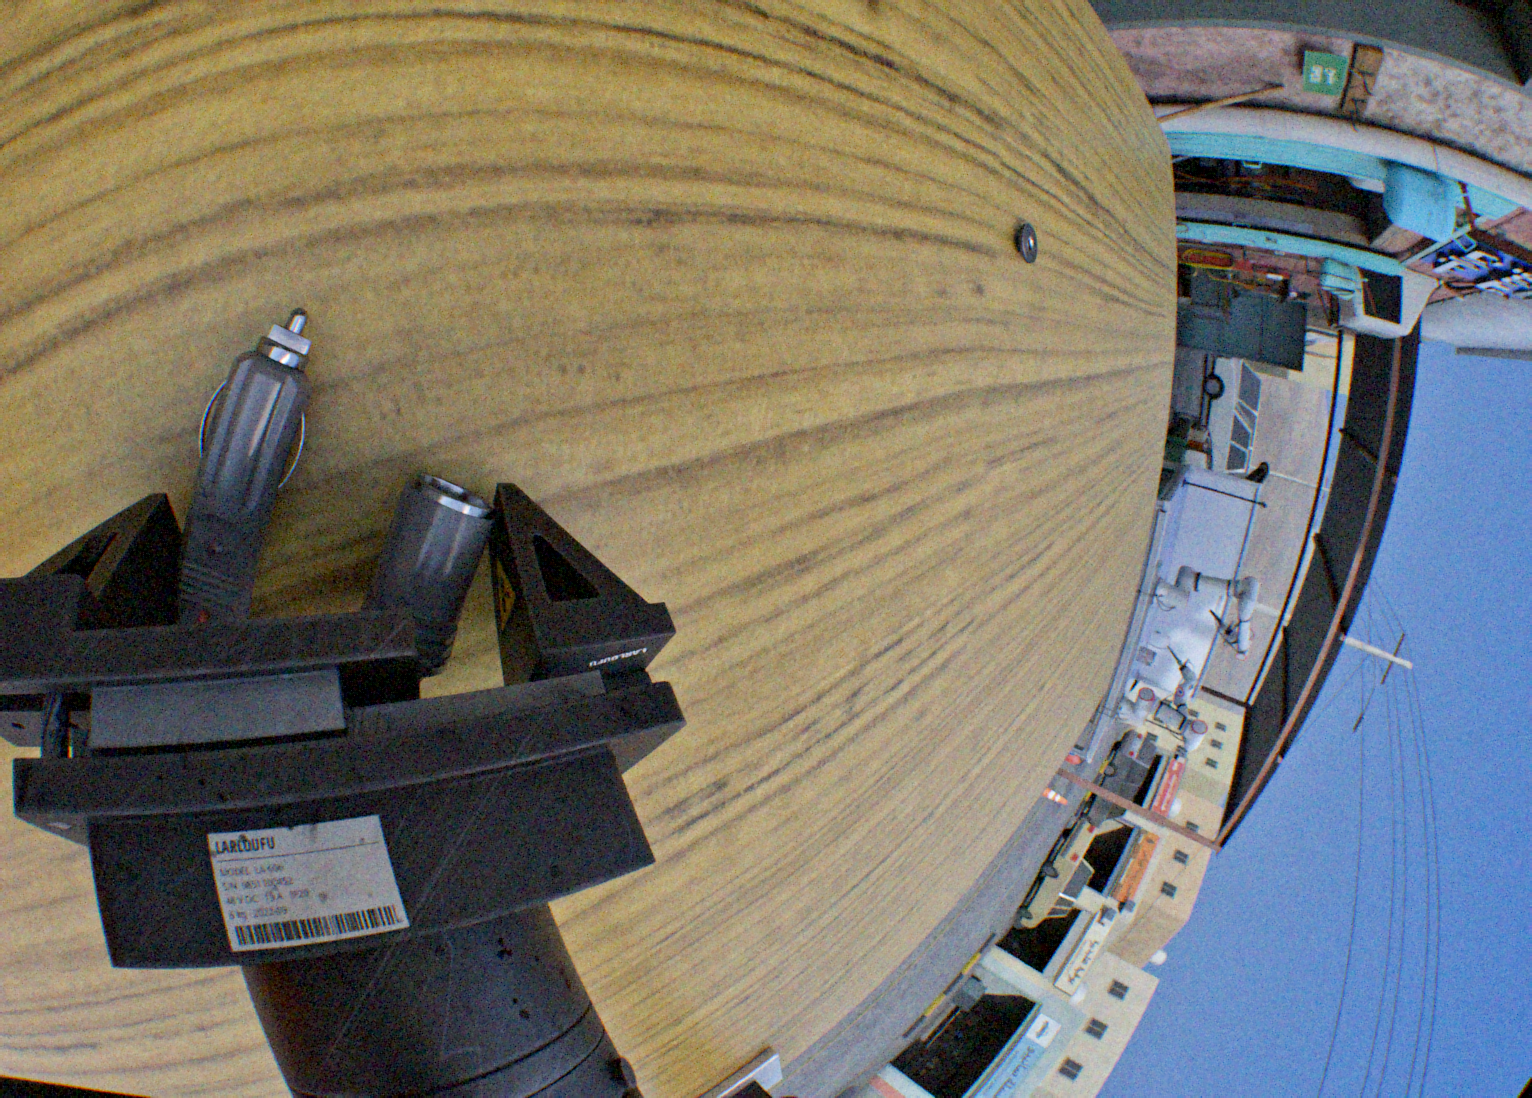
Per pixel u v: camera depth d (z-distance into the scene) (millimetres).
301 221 75
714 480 174
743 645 204
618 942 205
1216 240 2652
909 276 211
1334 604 3521
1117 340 462
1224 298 3450
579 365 133
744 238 154
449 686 131
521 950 55
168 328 60
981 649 376
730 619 195
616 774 72
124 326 51
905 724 323
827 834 301
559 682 78
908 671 303
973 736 431
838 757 278
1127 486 638
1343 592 3021
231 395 66
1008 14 214
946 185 212
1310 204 1744
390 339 99
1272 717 4833
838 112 160
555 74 99
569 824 62
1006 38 218
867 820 334
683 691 189
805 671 235
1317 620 4175
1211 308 3604
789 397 185
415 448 111
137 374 57
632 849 65
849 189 175
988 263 252
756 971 309
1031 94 249
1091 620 673
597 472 146
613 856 62
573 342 130
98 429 52
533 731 64
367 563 109
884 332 209
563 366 130
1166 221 614
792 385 184
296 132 65
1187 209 2494
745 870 253
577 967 191
